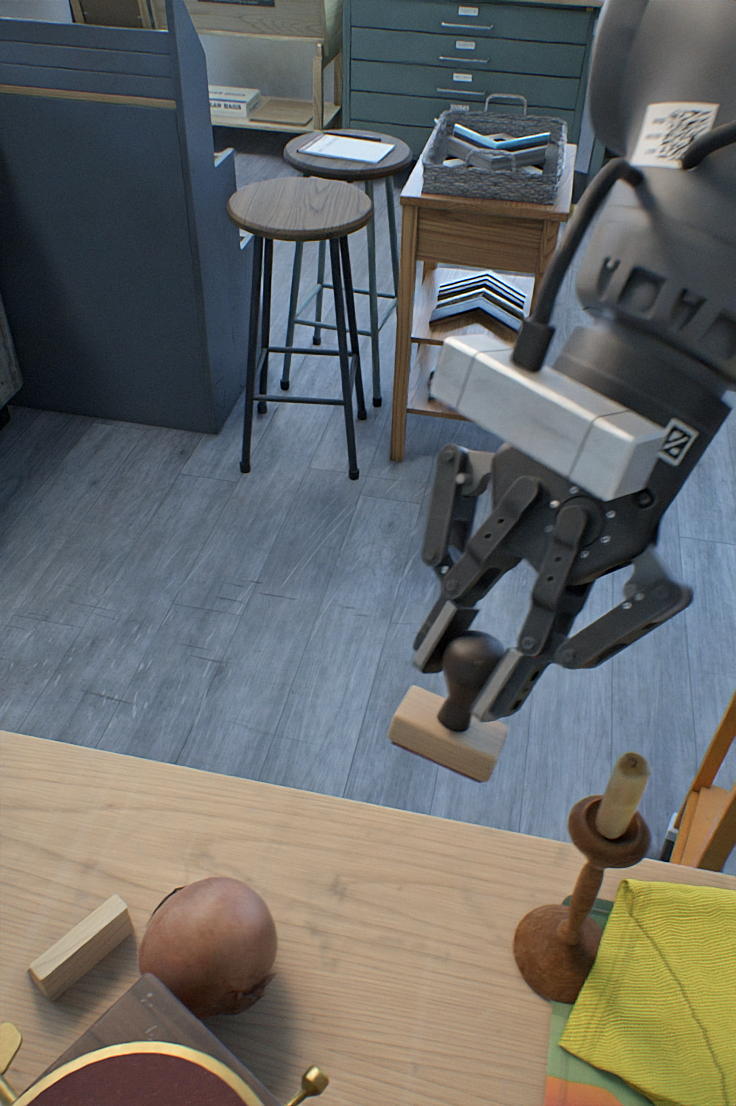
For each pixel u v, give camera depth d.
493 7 3.367
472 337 0.355
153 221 2.080
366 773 1.645
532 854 0.586
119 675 1.803
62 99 1.942
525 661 0.398
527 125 2.173
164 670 1.816
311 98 4.414
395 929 0.545
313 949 0.535
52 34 1.865
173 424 2.456
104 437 2.427
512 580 2.046
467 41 3.456
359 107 3.695
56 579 2.006
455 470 0.422
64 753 0.634
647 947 0.534
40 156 2.034
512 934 0.545
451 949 0.537
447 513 0.423
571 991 0.513
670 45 0.335
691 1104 0.461
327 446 2.424
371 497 2.262
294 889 0.563
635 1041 0.493
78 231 2.136
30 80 1.937
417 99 3.629
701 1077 0.474
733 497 2.304
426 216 1.949
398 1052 0.494
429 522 0.428
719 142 0.313
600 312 0.370
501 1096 0.479
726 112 0.319
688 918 0.546
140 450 2.386
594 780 1.647
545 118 2.155
